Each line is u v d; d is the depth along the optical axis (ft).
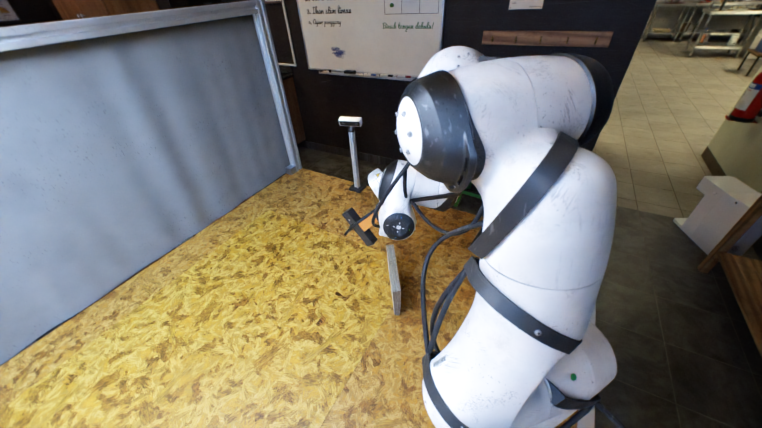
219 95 3.677
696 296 6.105
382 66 9.049
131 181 3.110
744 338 5.385
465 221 3.767
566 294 0.844
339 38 9.226
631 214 8.194
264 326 2.757
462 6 7.274
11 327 2.632
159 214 3.443
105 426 2.187
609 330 5.650
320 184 4.665
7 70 2.230
